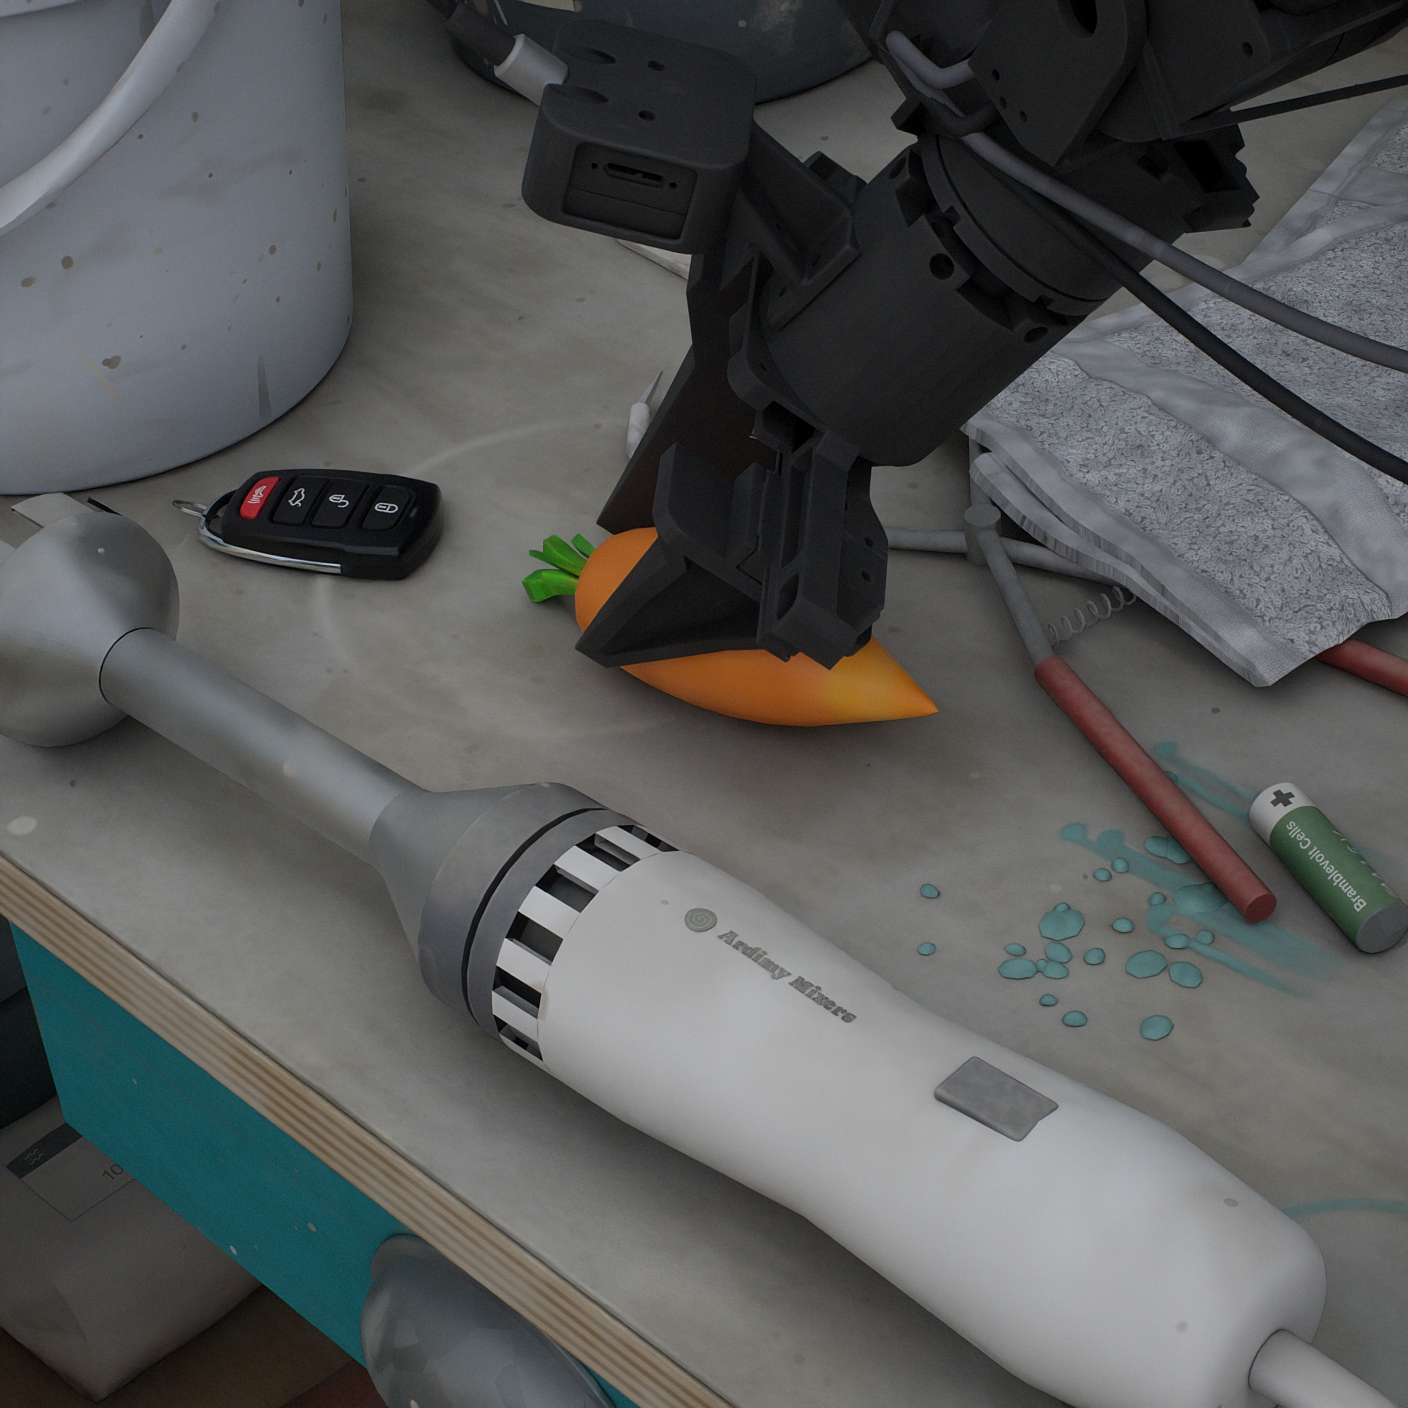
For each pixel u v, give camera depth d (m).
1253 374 0.664
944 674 0.820
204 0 0.801
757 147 0.712
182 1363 1.596
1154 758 0.788
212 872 0.778
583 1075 0.671
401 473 0.909
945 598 0.845
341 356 0.961
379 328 0.972
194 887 0.774
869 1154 0.623
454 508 0.894
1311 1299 0.604
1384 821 0.764
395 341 0.965
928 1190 0.613
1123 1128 0.610
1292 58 0.606
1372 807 0.768
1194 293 0.940
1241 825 0.766
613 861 0.687
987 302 0.710
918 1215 0.615
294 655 0.845
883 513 0.878
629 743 0.807
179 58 0.804
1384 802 0.769
